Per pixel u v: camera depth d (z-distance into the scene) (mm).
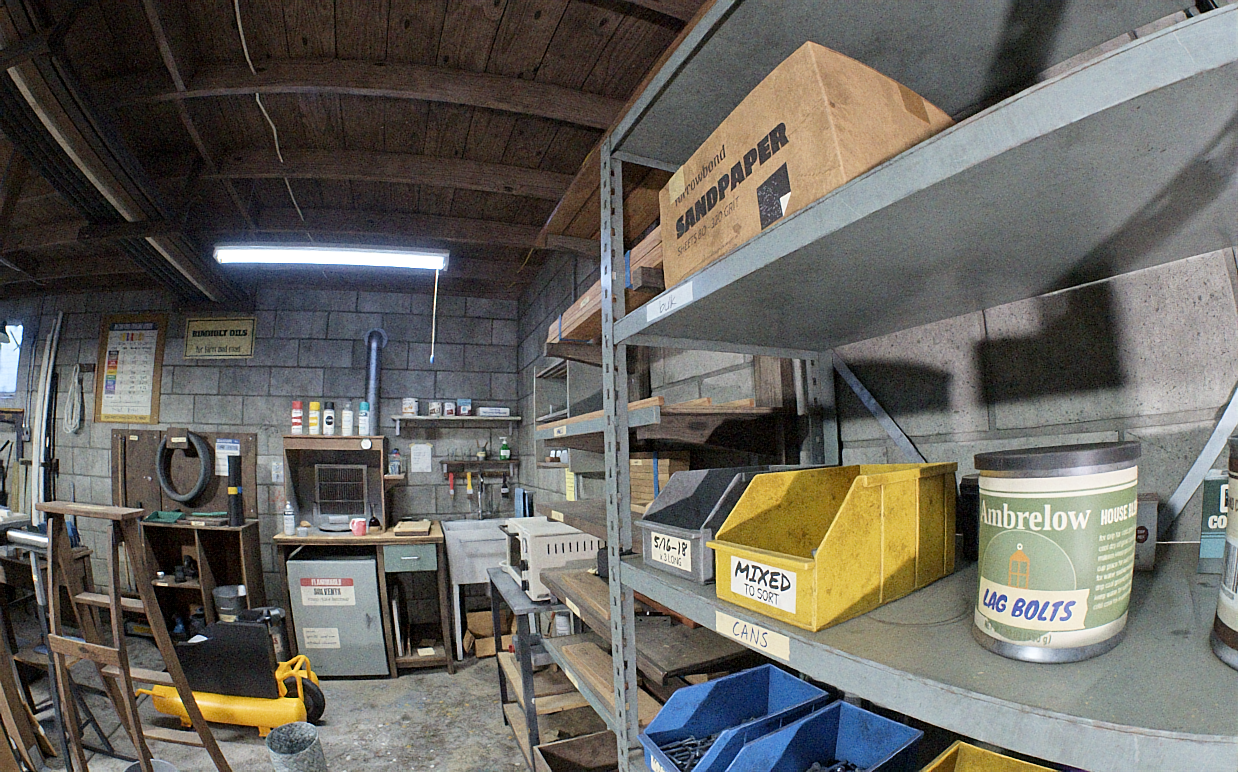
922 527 430
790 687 680
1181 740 89
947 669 249
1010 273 459
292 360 2856
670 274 704
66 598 1572
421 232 2473
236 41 963
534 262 3349
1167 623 190
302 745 1348
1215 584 199
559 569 1606
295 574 2170
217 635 1443
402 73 1326
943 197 315
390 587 2909
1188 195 211
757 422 983
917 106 449
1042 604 224
